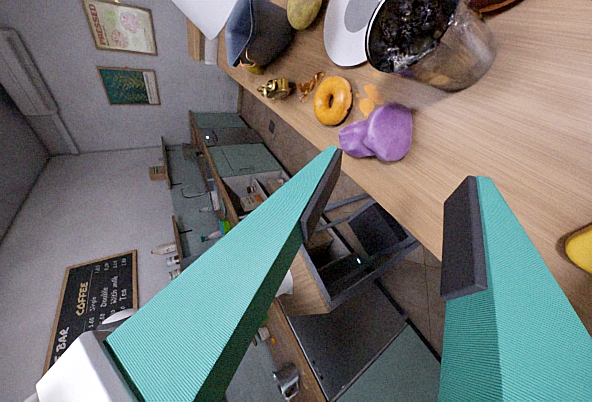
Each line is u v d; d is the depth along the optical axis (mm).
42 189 1900
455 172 248
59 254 1480
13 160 1697
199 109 2877
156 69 2259
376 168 357
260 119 2637
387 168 337
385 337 1046
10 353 1003
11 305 1163
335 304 592
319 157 60
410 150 295
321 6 383
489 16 187
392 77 295
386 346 1025
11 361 982
